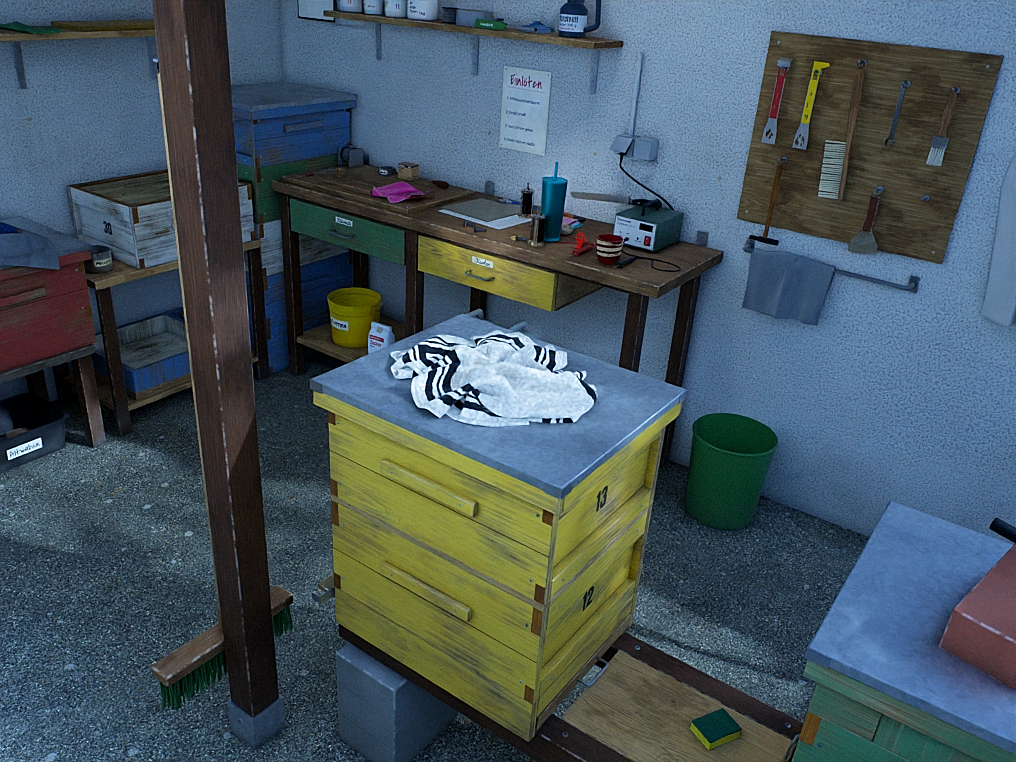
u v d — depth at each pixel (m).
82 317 2.905
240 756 1.957
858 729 1.167
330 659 2.247
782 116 2.593
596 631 1.730
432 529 1.564
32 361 2.806
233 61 3.582
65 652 2.205
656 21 2.738
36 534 2.631
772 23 2.533
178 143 1.381
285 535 2.710
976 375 2.526
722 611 2.515
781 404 2.930
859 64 2.419
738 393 3.013
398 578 1.653
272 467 3.059
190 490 2.898
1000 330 2.447
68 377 3.346
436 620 1.650
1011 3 2.172
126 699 2.082
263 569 1.808
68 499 2.806
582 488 1.383
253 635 1.848
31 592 2.398
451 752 2.006
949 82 2.303
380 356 1.702
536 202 3.245
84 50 3.061
